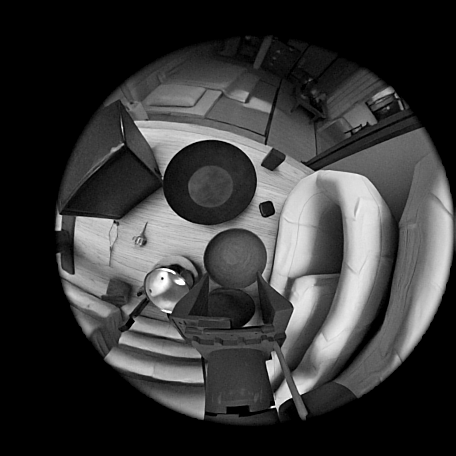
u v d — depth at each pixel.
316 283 0.164
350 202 0.105
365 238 0.090
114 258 0.149
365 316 0.077
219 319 0.080
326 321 0.097
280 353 0.075
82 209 0.055
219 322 0.078
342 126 1.949
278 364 0.142
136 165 0.095
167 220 0.202
